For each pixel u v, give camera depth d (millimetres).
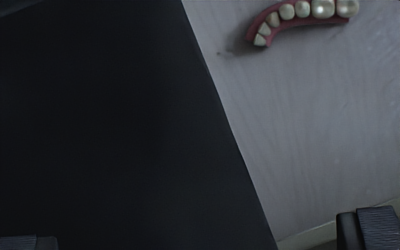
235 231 120
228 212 123
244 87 537
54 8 165
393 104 534
